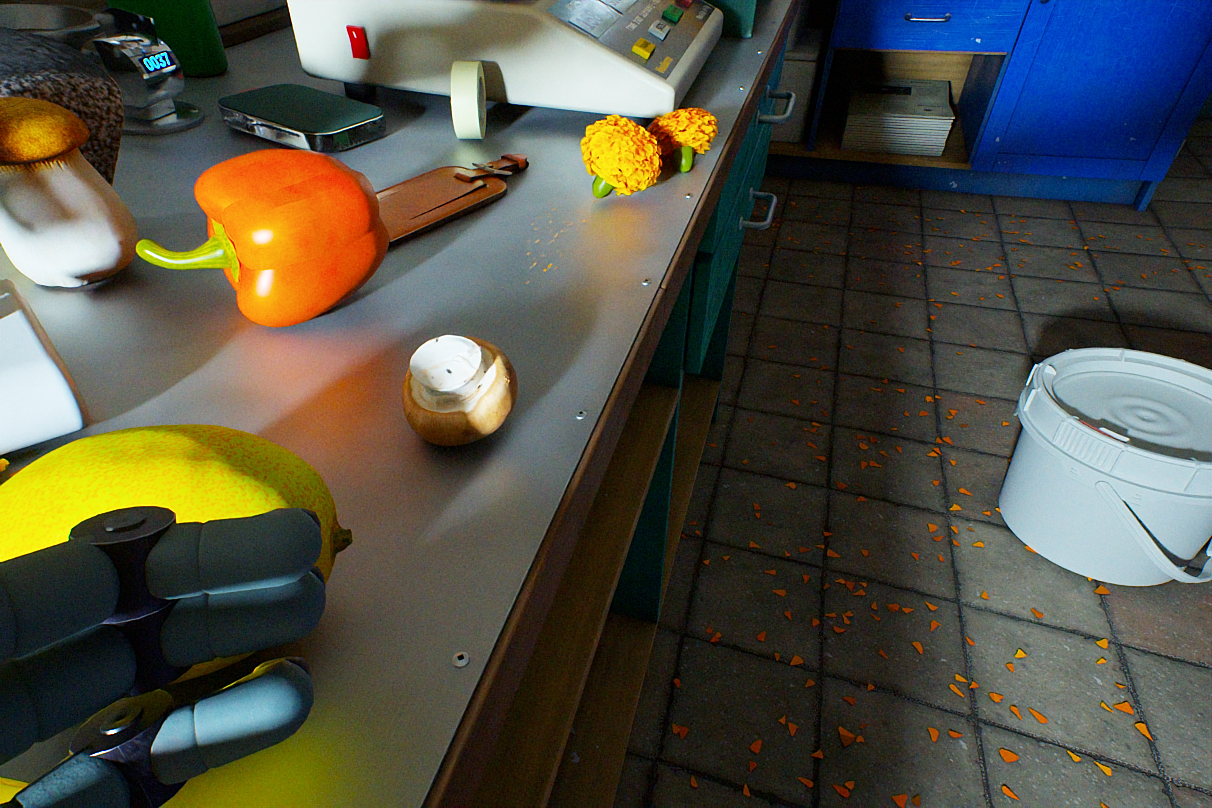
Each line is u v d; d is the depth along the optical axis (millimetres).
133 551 134
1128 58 2312
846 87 3095
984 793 1081
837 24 2427
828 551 1387
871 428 1665
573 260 480
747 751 1105
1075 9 2281
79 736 147
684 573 1342
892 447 1618
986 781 1093
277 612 150
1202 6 2223
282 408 359
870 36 2422
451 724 239
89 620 131
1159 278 2186
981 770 1103
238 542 138
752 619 1273
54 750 237
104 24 614
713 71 809
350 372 382
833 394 1759
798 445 1616
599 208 542
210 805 223
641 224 522
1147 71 2318
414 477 323
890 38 2412
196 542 137
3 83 432
